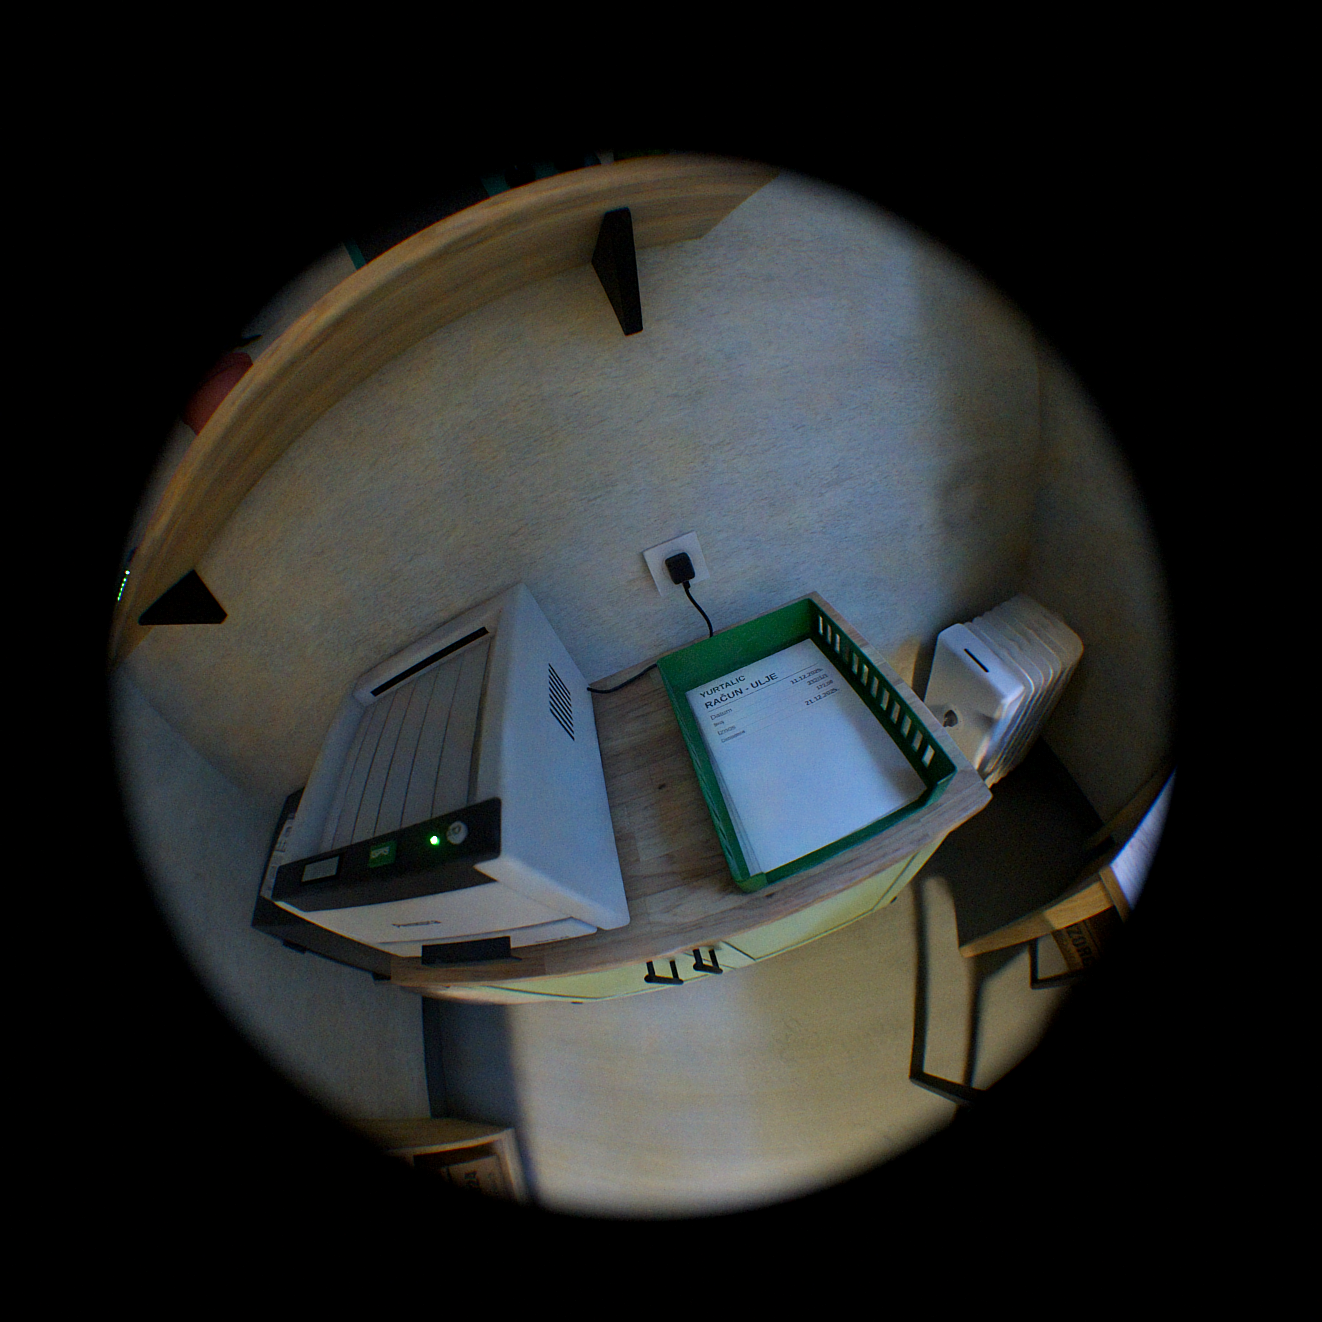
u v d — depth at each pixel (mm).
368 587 504
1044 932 332
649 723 595
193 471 158
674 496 524
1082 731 643
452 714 436
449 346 322
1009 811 833
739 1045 729
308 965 649
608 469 482
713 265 301
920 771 381
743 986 854
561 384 393
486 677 462
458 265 173
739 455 496
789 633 597
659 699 621
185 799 503
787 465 514
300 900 267
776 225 251
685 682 618
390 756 428
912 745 393
